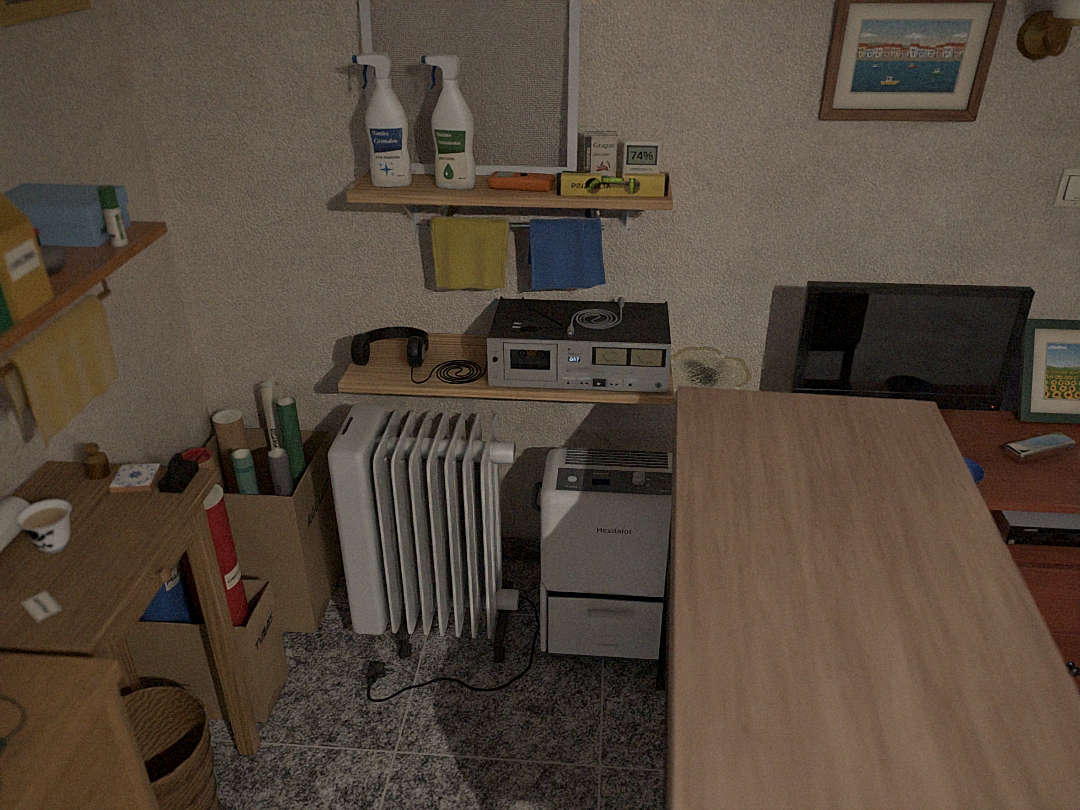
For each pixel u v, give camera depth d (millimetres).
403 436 2045
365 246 2160
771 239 2065
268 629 2081
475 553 2148
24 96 1646
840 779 992
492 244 2000
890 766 1006
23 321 1271
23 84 1643
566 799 1919
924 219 2012
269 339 2313
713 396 1736
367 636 2338
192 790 1725
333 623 2380
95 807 1214
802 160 1970
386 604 2237
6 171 1605
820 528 1378
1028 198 1970
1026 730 1050
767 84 1897
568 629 2177
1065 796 974
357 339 2064
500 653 2231
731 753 1021
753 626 1196
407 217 2114
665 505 1968
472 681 2204
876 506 1426
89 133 1849
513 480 2472
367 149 2040
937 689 1102
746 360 2226
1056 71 1839
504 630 2252
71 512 1580
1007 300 1879
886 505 1429
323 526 2370
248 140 2054
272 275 2220
